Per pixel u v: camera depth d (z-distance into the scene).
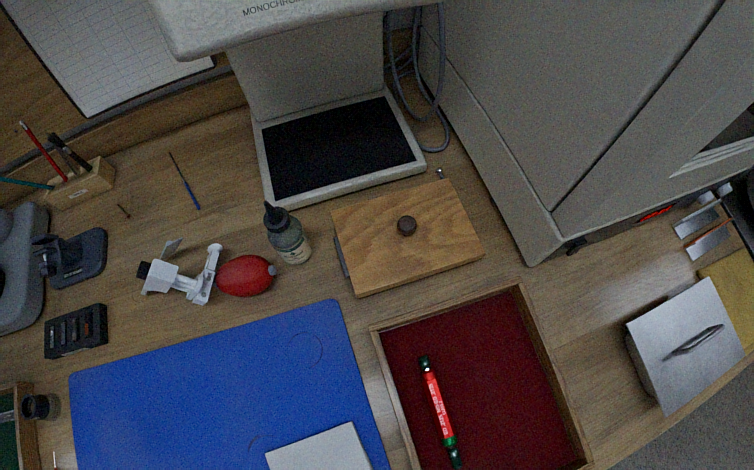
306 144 0.481
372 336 0.370
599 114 0.224
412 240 0.412
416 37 0.530
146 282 0.352
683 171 0.258
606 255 0.435
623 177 0.224
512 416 0.353
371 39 0.427
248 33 0.215
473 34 0.351
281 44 0.392
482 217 0.462
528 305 0.378
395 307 0.416
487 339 0.389
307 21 0.223
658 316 0.350
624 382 0.366
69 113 0.414
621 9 0.166
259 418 0.363
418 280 0.429
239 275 0.385
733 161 0.294
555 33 0.233
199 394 0.374
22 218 0.434
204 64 0.401
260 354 0.393
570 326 0.398
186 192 0.494
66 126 0.430
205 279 0.386
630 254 0.434
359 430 0.357
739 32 0.106
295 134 0.490
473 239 0.410
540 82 0.277
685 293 0.360
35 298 0.401
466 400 0.363
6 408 0.347
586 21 0.198
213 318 0.415
